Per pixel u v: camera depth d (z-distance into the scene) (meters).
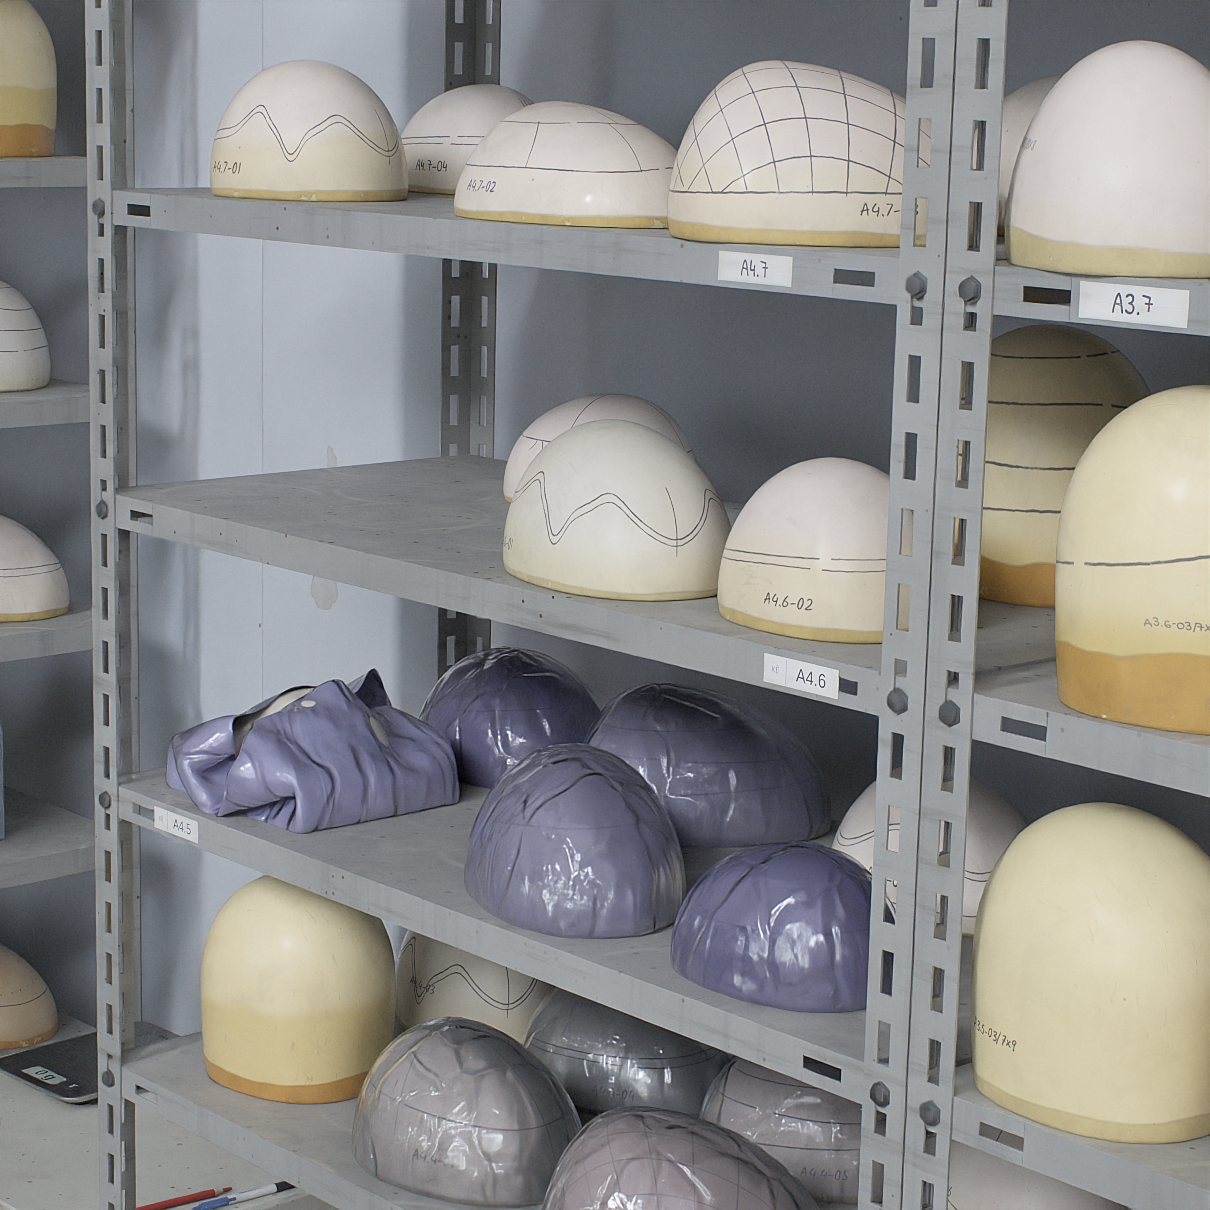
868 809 2.249
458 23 2.733
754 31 2.615
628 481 2.075
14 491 3.723
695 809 2.396
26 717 3.766
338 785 2.432
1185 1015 1.733
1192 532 1.654
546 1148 2.320
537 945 2.133
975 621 1.766
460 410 2.813
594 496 2.076
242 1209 2.843
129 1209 2.690
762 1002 1.998
